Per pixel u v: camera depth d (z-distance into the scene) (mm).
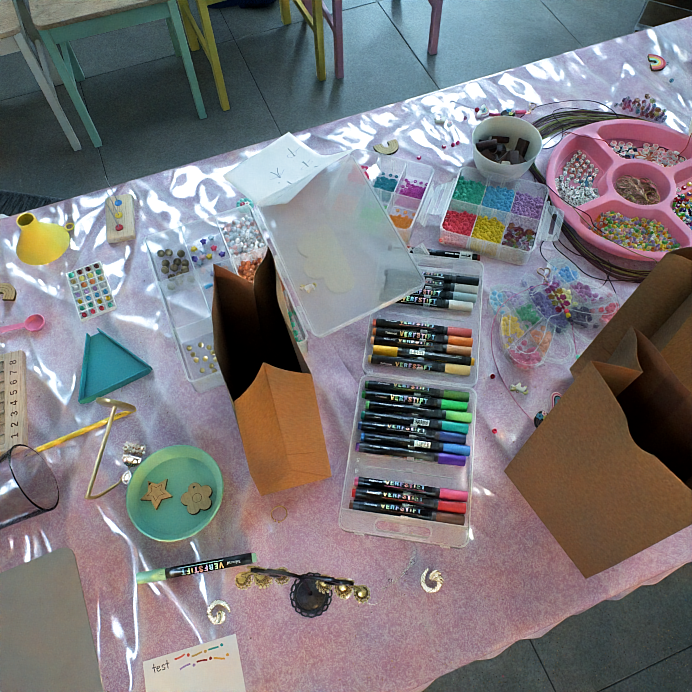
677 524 523
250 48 2368
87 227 988
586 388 561
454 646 688
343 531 751
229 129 2157
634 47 1175
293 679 675
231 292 632
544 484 700
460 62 2305
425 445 787
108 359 868
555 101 1107
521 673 1335
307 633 697
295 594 716
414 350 853
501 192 984
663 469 500
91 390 845
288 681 674
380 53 2339
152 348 879
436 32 2249
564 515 689
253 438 622
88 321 903
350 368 857
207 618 707
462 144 1060
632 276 917
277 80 2276
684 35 1189
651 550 733
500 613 703
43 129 2175
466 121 1087
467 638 691
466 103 1109
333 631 698
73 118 2199
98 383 850
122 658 689
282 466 722
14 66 2343
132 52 2370
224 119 2182
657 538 556
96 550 745
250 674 678
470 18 2430
